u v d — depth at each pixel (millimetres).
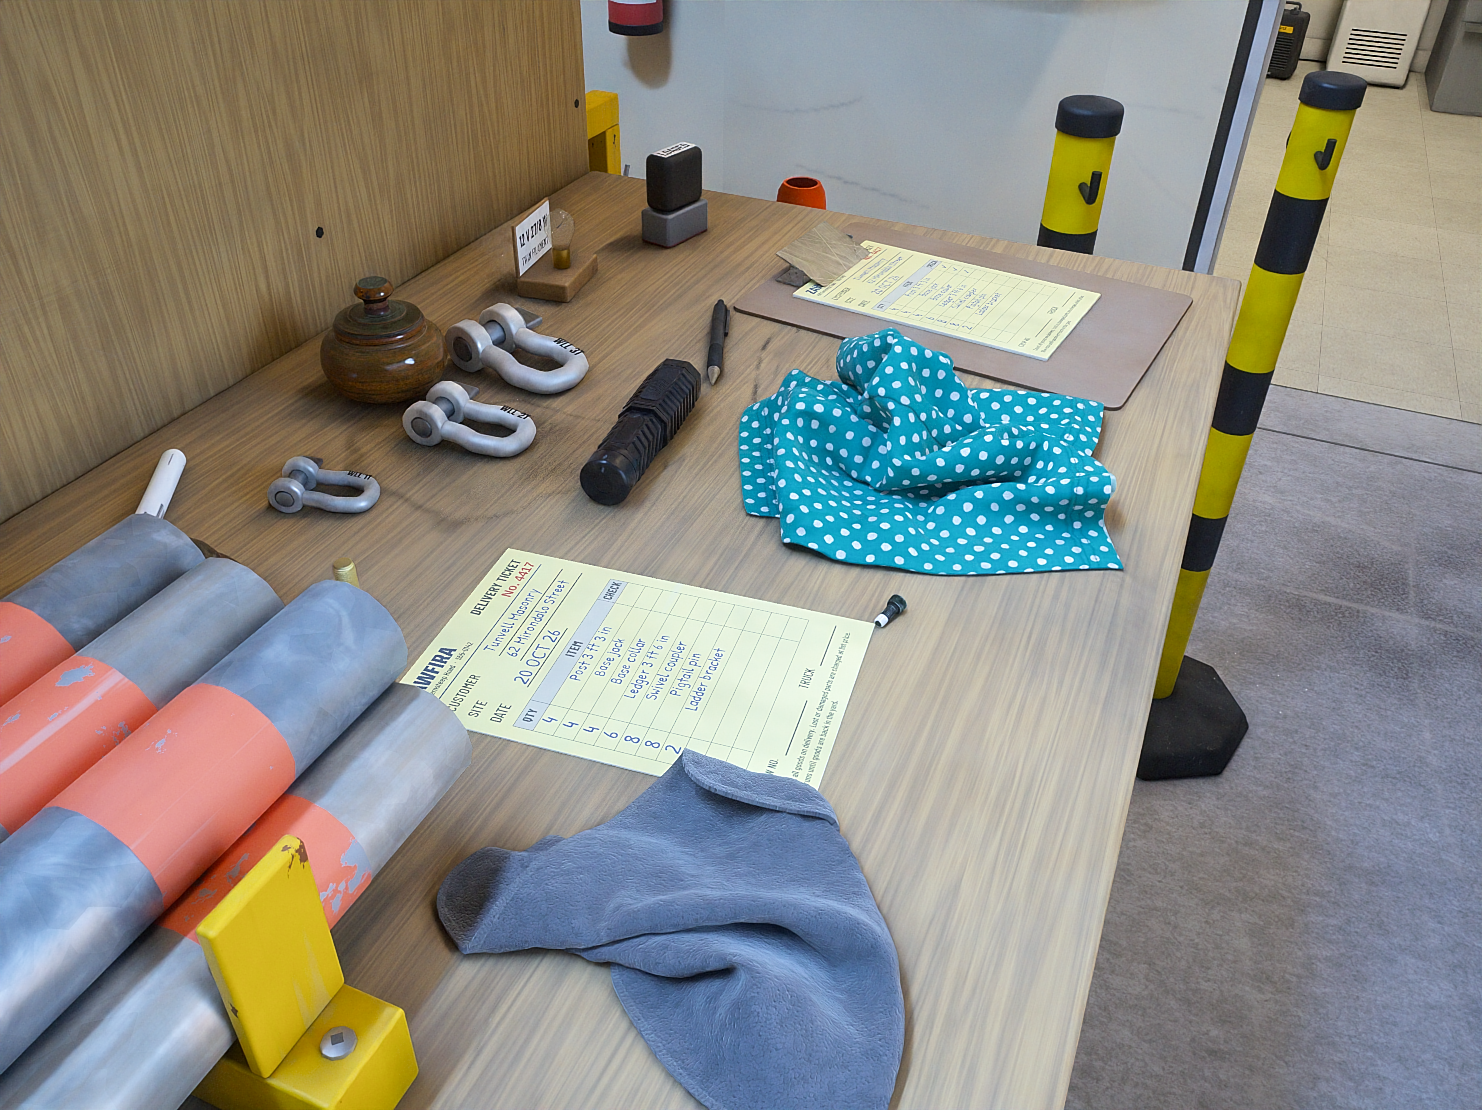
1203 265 2703
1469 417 2677
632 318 942
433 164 991
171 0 719
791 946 468
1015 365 885
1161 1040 1416
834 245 1033
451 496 730
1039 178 2741
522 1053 435
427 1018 445
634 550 690
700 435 797
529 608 642
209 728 386
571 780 544
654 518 717
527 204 1138
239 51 776
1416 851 1660
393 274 978
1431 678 1957
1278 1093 1365
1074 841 522
